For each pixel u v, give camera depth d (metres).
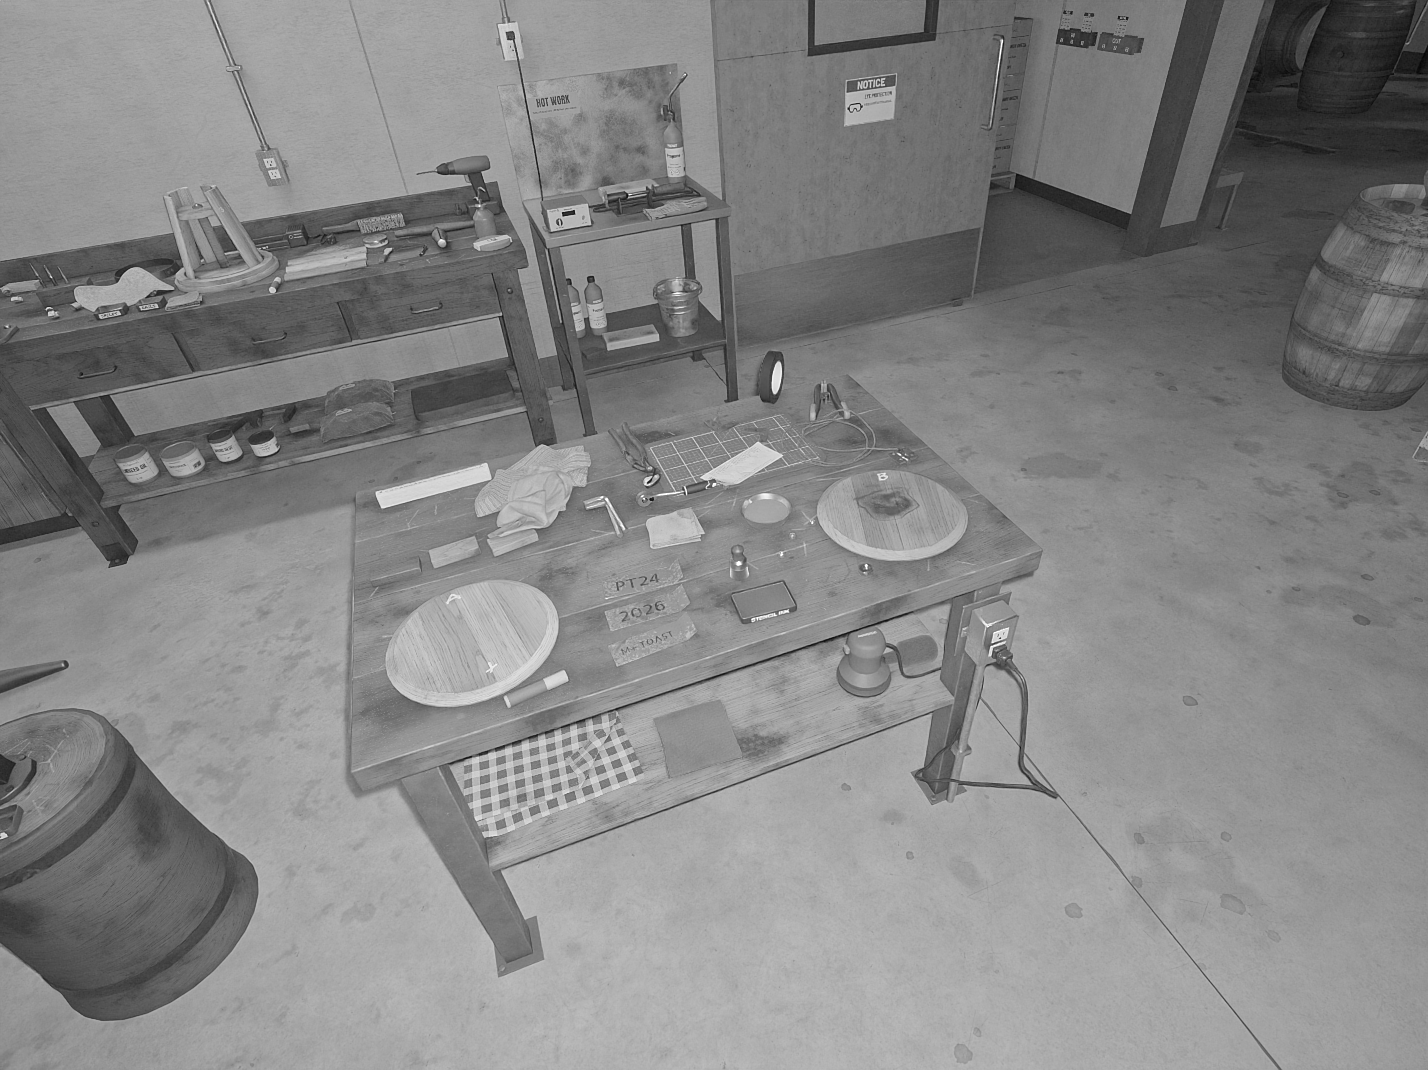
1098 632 2.273
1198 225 4.536
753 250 3.563
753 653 1.267
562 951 1.658
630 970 1.620
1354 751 1.913
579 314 3.294
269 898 1.790
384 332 2.699
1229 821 1.792
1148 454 2.962
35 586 2.752
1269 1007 1.491
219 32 2.515
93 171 2.630
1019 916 1.656
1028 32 5.101
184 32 2.508
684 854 1.814
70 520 3.004
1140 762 1.928
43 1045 1.570
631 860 1.810
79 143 2.575
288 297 2.515
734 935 1.663
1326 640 2.194
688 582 1.374
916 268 3.928
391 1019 1.573
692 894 1.738
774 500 1.529
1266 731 1.974
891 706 1.647
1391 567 2.405
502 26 2.761
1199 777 1.885
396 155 2.925
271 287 2.486
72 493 2.660
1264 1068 1.414
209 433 2.847
